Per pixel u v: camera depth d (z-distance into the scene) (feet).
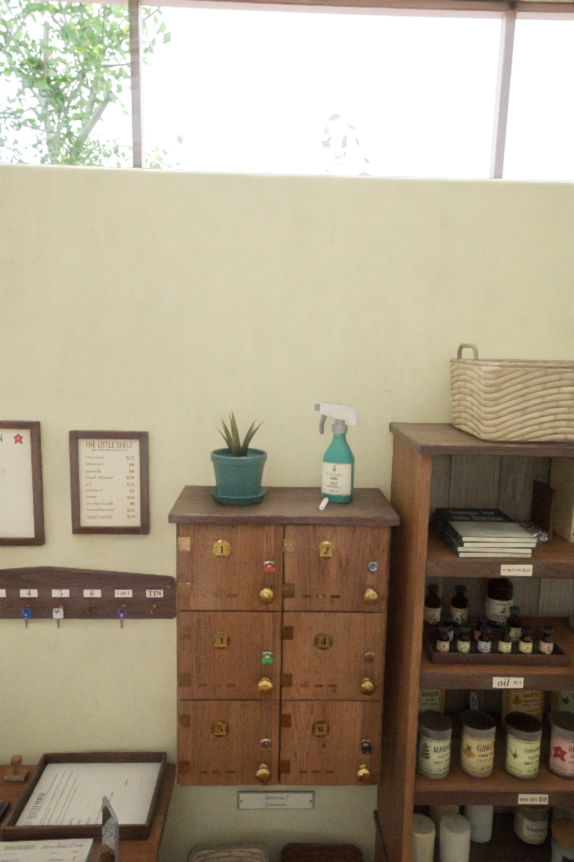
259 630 4.203
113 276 4.551
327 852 5.155
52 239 4.499
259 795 5.213
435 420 4.787
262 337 4.651
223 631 4.197
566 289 4.661
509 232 4.585
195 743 4.318
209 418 4.734
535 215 4.571
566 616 5.021
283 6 4.610
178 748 4.381
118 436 4.666
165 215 4.496
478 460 4.799
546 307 4.678
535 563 3.994
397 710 4.489
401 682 4.368
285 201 4.504
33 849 4.202
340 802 5.272
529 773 4.354
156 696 5.076
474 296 4.649
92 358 4.639
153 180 4.456
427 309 4.654
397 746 4.475
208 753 4.332
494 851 4.889
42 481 4.762
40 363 4.634
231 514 4.038
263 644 4.220
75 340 4.615
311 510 4.168
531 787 4.301
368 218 4.540
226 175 4.467
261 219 4.519
